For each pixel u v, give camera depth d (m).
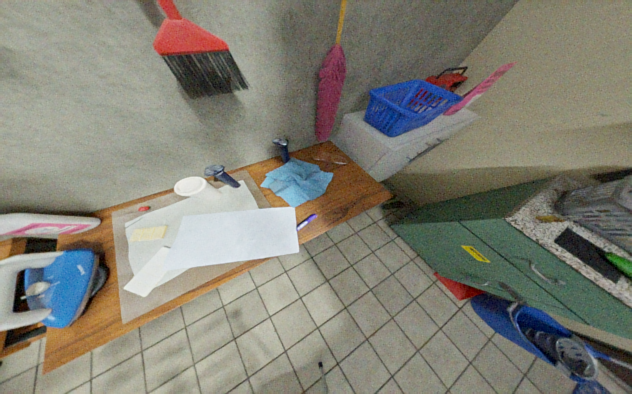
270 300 0.937
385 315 0.931
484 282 0.716
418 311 0.952
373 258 1.108
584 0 0.402
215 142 0.449
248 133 0.474
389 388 0.770
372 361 0.819
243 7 0.235
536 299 0.558
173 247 0.420
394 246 1.166
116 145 0.335
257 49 0.291
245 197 0.529
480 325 0.933
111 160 0.360
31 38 0.183
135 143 0.349
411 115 0.418
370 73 0.473
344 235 1.189
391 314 0.935
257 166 0.621
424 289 1.020
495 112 0.651
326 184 0.590
